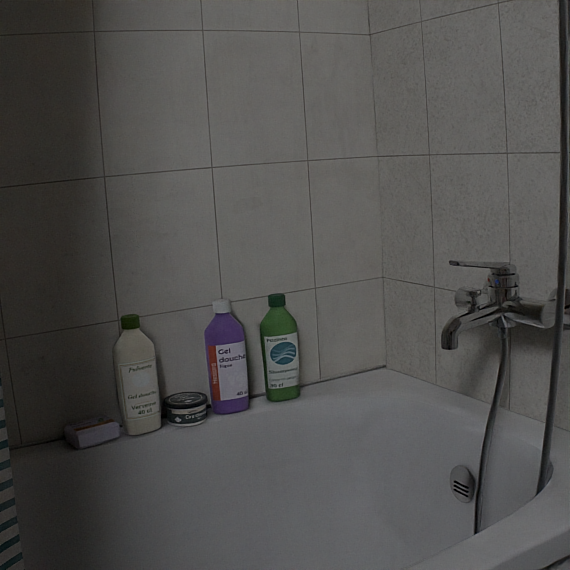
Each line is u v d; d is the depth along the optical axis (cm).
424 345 145.7
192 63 128.8
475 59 120.8
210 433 132.4
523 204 117.1
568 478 97.2
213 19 129.4
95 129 122.3
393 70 140.7
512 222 119.9
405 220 145.2
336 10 141.0
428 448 132.9
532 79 110.6
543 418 119.7
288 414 138.1
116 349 123.5
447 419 129.1
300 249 144.6
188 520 131.8
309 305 147.3
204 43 129.3
